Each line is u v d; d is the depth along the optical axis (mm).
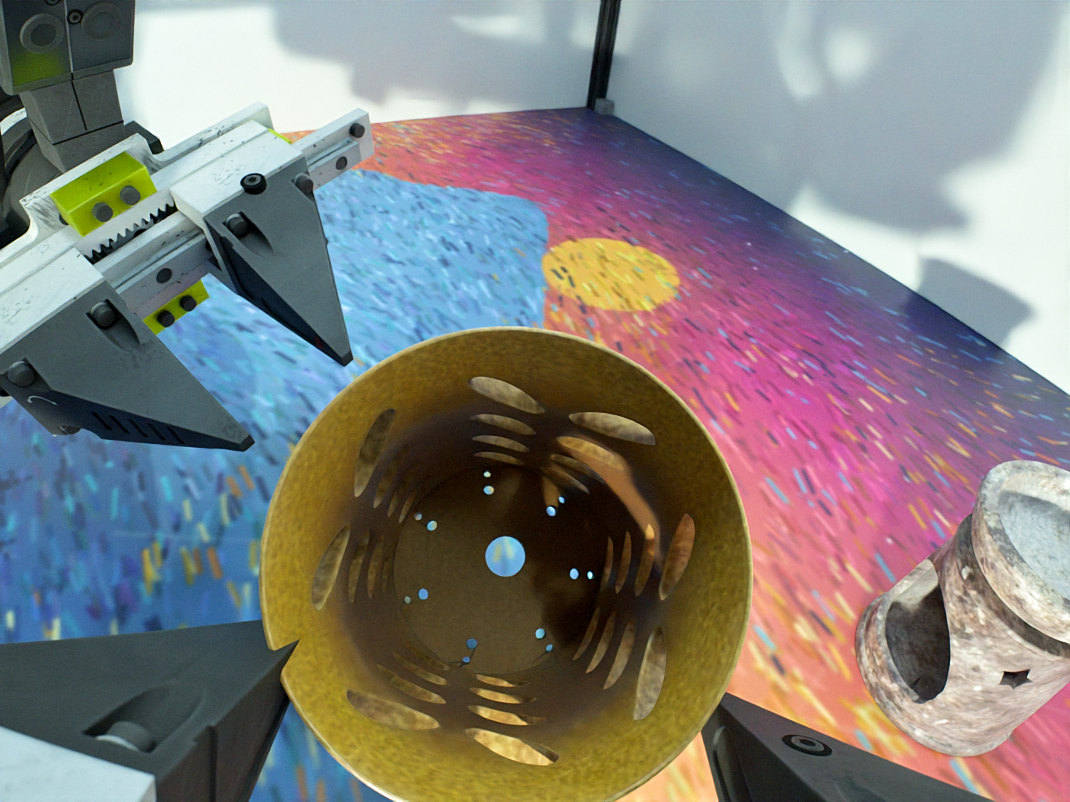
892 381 421
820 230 603
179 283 211
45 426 170
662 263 510
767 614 270
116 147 180
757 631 263
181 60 549
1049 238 422
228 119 210
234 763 71
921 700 226
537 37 739
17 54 142
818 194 592
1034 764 222
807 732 101
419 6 642
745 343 434
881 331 472
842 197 570
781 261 542
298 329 197
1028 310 451
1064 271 419
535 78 774
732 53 628
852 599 280
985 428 393
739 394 389
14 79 147
